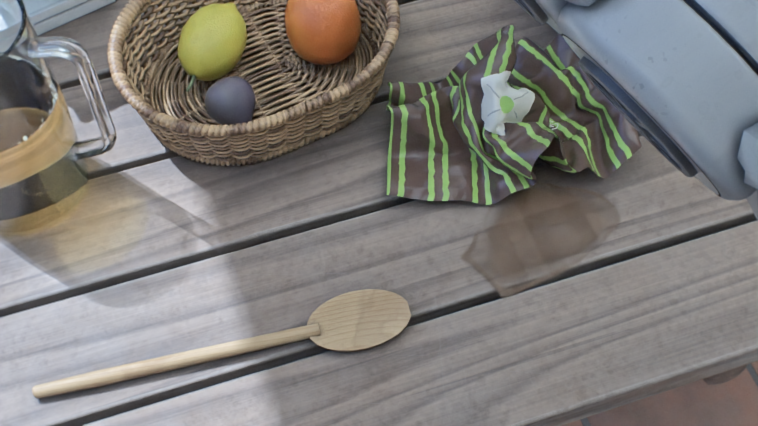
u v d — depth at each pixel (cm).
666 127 31.5
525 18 103.1
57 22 103.1
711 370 82.5
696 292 85.0
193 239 88.9
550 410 79.4
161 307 85.2
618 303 84.6
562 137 93.6
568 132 93.4
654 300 84.6
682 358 81.6
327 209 90.4
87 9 104.0
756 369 162.5
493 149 89.8
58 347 83.3
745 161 31.4
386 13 96.1
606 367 81.3
